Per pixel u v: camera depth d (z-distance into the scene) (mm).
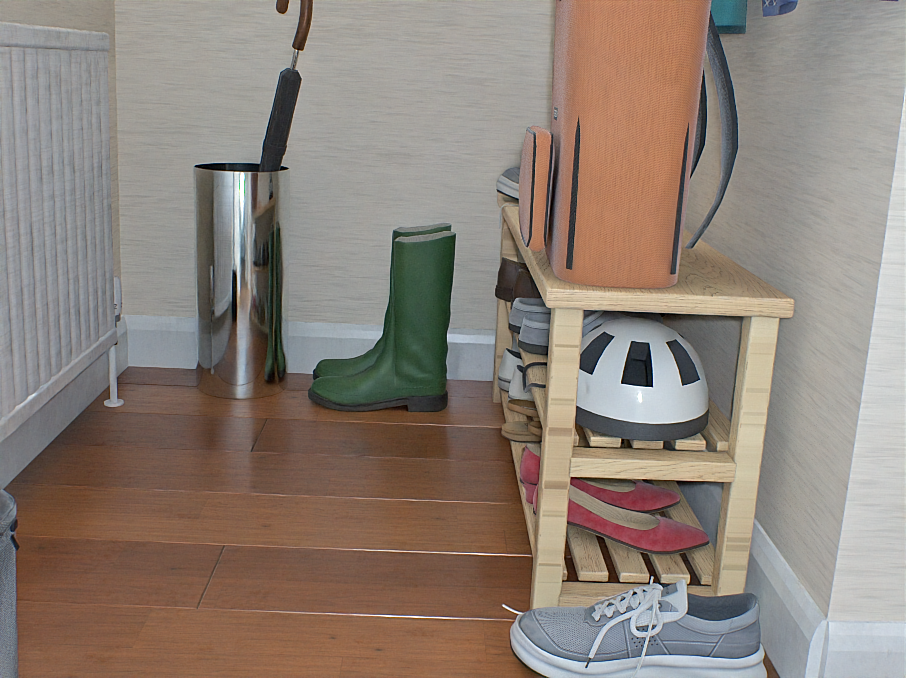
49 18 1851
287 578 1451
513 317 1839
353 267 2374
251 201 2112
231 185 2097
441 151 2313
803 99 1305
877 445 1110
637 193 1231
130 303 2387
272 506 1685
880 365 1088
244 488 1751
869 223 1094
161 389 2253
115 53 2251
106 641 1269
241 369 2193
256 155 2309
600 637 1223
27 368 1613
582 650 1224
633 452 1328
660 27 1181
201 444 1942
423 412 2182
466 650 1291
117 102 2277
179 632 1298
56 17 1885
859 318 1111
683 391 1325
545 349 1710
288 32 2246
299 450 1936
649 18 1178
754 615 1213
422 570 1494
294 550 1537
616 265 1255
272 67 2263
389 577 1469
